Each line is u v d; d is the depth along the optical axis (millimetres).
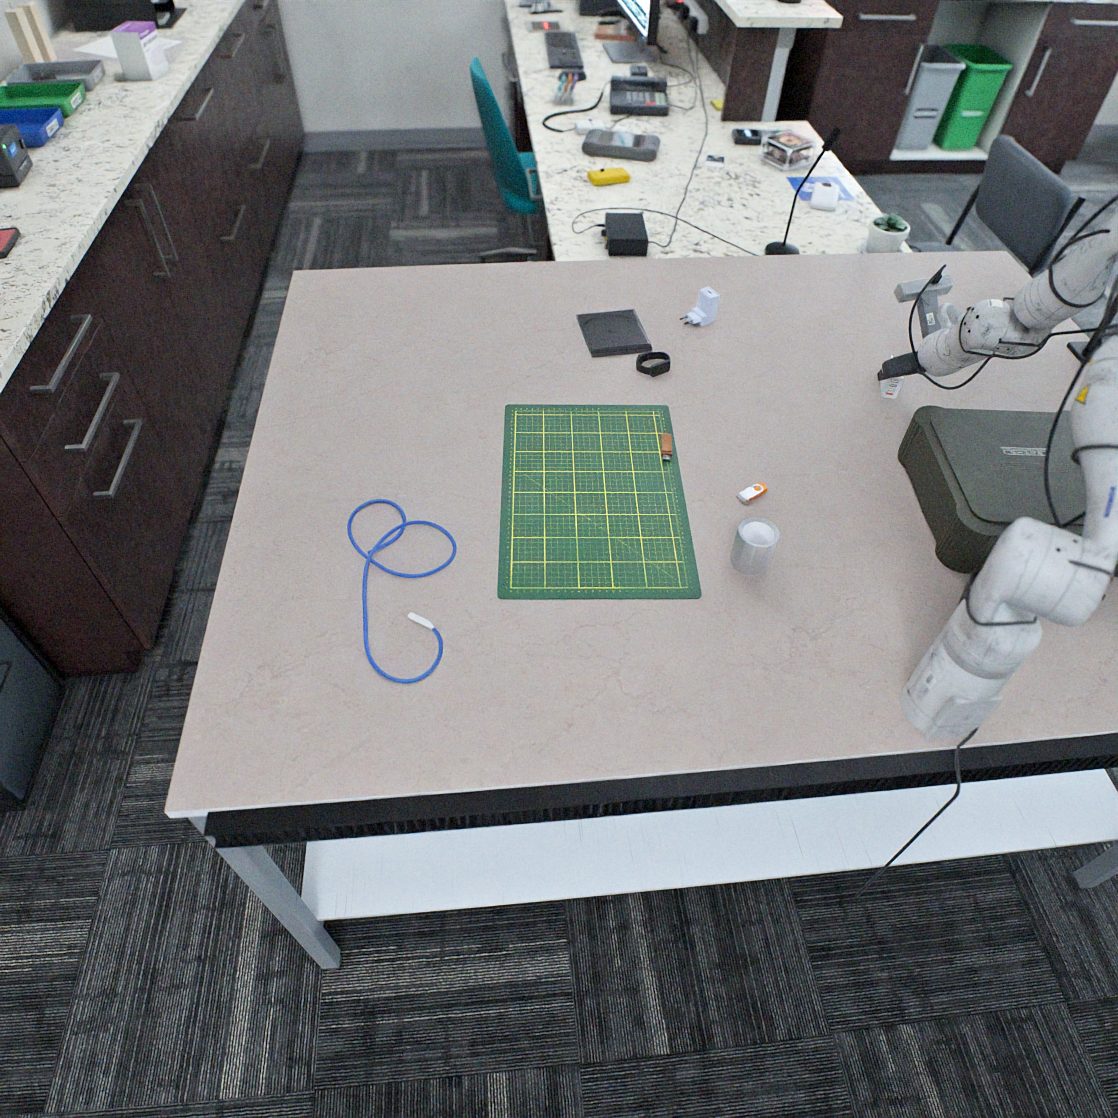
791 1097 1422
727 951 1589
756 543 1117
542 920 1623
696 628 1095
